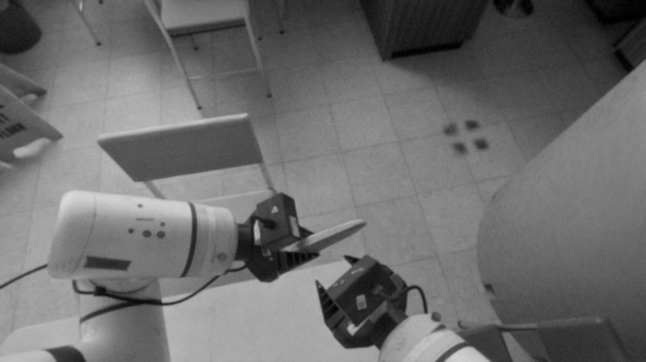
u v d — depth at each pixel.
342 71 1.953
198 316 0.721
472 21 1.838
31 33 1.996
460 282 1.464
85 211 0.358
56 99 1.873
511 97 1.878
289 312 0.726
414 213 1.596
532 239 1.082
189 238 0.413
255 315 0.723
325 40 2.055
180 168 0.929
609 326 0.631
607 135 0.820
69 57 2.002
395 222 1.577
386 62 1.982
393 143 1.754
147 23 2.120
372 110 1.839
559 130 1.788
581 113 1.834
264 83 1.787
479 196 1.631
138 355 0.416
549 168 1.063
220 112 1.835
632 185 0.721
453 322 1.397
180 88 1.904
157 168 0.912
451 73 1.948
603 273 0.823
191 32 1.492
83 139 1.765
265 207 0.473
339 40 2.055
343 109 1.842
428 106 1.851
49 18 2.139
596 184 0.822
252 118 1.818
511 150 1.737
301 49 2.024
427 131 1.784
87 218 0.356
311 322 0.717
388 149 1.739
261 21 2.124
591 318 0.657
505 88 1.904
